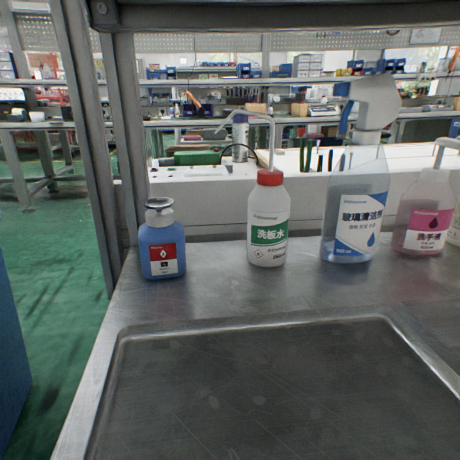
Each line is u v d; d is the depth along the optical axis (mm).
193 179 656
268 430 251
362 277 452
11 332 1095
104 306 1692
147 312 388
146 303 404
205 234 694
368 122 420
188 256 517
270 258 470
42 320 1602
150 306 398
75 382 1259
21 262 2150
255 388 285
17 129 2774
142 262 445
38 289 1853
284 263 491
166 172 859
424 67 3361
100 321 1583
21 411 1159
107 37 435
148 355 322
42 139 3400
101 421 257
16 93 5407
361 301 401
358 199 444
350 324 360
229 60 8479
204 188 653
